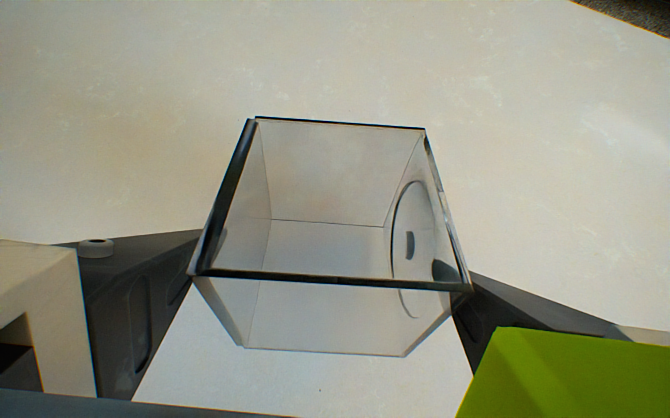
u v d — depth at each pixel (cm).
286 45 27.5
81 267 5.2
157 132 24.3
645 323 16.3
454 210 19.8
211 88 25.9
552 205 19.4
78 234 21.0
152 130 24.4
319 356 16.8
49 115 26.0
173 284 7.6
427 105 23.5
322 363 16.6
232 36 28.5
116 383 5.5
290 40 27.7
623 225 18.6
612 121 21.7
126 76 27.3
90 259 5.7
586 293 17.1
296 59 26.6
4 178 23.5
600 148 20.9
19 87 27.7
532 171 20.5
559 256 18.1
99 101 26.2
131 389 6.1
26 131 25.4
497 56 25.1
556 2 27.3
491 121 22.4
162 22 30.2
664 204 18.9
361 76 25.2
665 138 20.8
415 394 15.7
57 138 24.8
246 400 16.2
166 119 24.8
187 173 22.5
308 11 29.2
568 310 7.2
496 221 19.2
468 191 20.2
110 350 5.2
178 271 7.6
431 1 28.5
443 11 27.8
